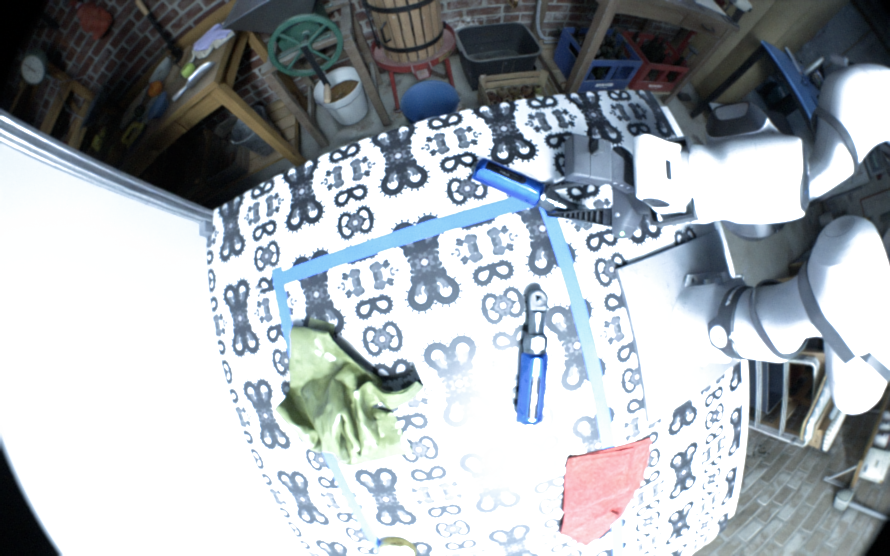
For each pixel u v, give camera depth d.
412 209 0.462
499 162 0.471
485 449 0.405
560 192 0.462
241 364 0.429
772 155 0.123
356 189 0.470
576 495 0.363
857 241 0.067
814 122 0.130
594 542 0.360
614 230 0.316
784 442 0.529
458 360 0.428
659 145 0.210
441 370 0.426
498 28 1.263
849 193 0.844
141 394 0.207
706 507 0.348
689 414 0.397
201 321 0.405
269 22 0.586
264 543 0.278
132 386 0.194
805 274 0.144
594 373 0.418
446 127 0.483
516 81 1.326
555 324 0.432
